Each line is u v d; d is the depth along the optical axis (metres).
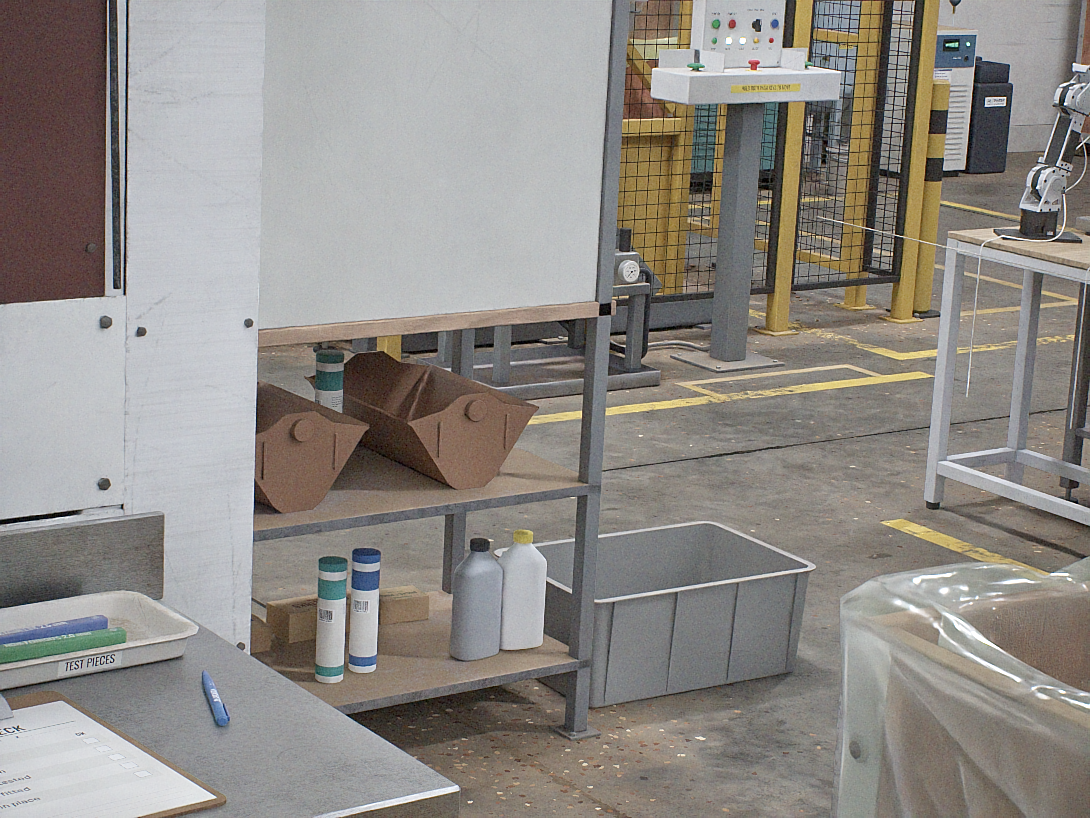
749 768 4.729
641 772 4.680
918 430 7.527
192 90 2.887
